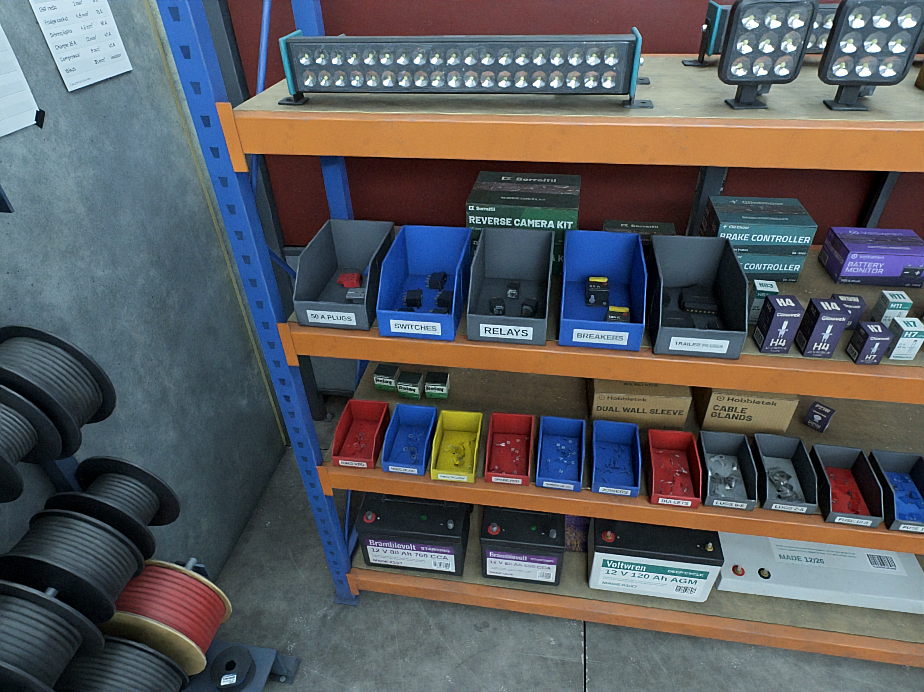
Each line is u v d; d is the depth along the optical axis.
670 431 1.387
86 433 1.284
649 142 0.825
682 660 1.623
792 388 1.044
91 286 1.267
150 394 1.483
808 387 1.037
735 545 1.684
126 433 1.408
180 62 0.862
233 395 1.881
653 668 1.608
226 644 1.525
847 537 1.259
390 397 1.623
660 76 1.029
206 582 1.234
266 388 2.135
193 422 1.676
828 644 1.519
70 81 1.170
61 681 1.064
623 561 1.548
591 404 1.490
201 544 1.762
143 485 1.095
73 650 0.913
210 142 0.932
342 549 1.642
